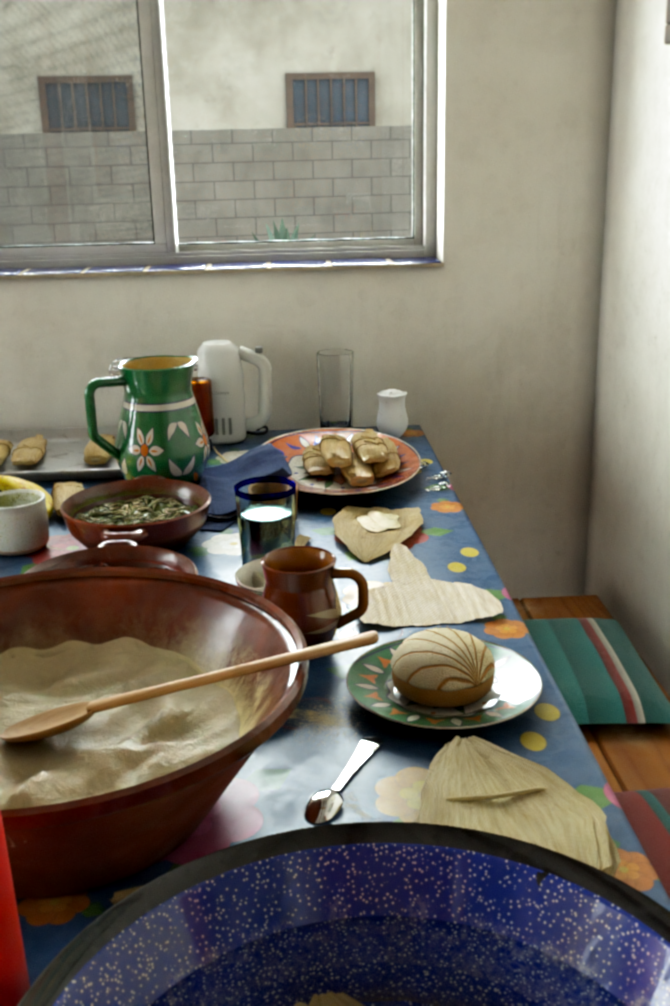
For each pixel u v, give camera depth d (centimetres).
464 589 130.7
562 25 190.8
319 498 166.1
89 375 205.1
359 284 202.8
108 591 104.7
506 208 200.1
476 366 209.0
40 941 75.6
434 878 67.8
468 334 207.0
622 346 194.3
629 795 136.8
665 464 175.0
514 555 221.8
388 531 150.9
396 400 194.5
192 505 152.8
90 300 200.8
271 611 96.0
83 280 199.6
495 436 213.6
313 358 206.6
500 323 206.7
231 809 89.9
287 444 187.6
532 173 198.4
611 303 199.7
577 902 64.1
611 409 202.2
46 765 86.0
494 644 113.3
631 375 190.0
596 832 80.1
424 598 129.3
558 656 171.7
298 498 166.3
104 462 182.9
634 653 175.8
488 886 66.8
